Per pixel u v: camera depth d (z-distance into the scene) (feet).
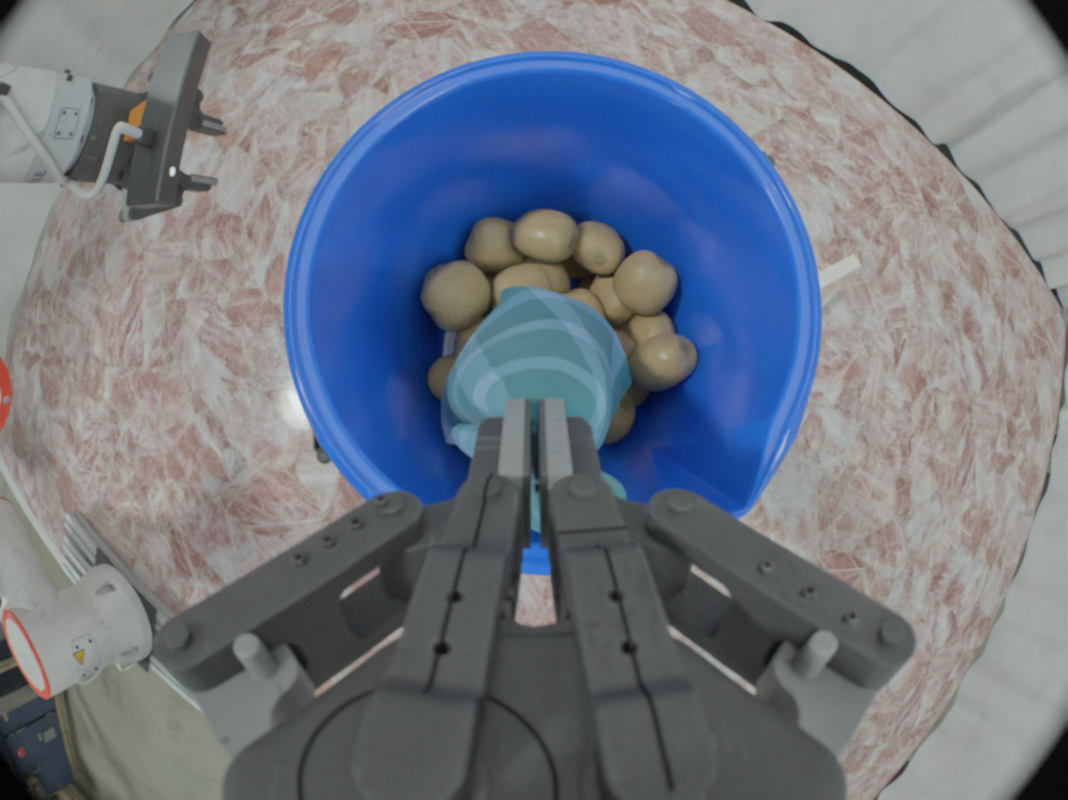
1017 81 0.757
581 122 0.862
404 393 1.082
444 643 0.180
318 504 1.547
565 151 0.980
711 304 1.038
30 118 0.369
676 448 0.966
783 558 0.230
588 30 1.610
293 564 0.234
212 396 1.572
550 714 0.164
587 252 1.180
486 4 1.627
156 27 1.583
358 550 0.248
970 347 1.516
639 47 1.602
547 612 1.516
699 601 0.282
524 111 0.829
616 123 0.834
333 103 1.616
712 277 1.002
